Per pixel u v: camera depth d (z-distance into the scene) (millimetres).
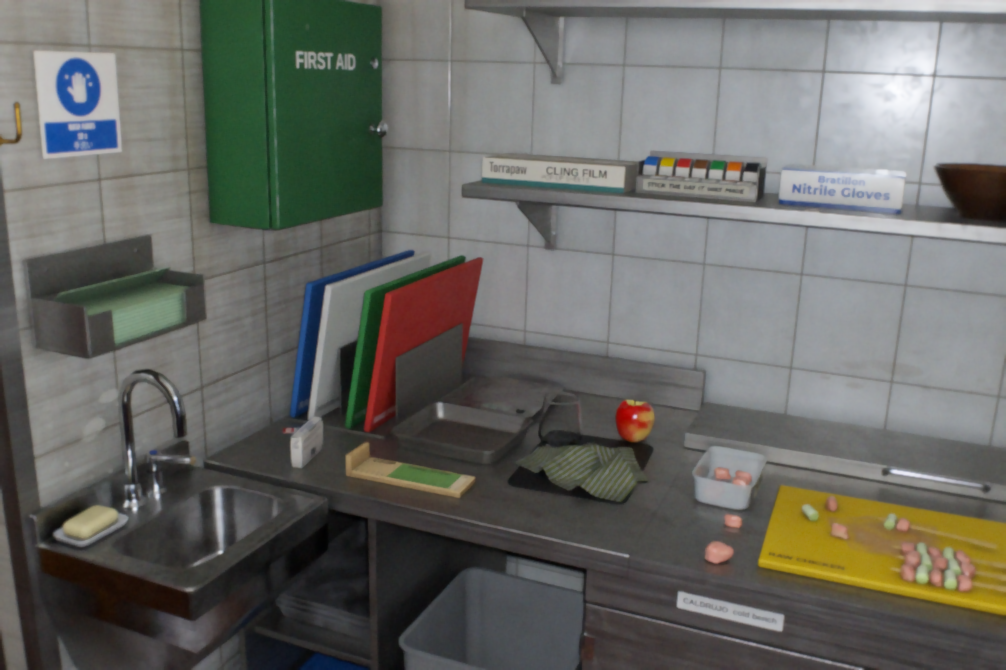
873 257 1810
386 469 1634
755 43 1800
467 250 2151
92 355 1299
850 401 1893
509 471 1671
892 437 1798
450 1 2023
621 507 1543
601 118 1955
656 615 1443
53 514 1390
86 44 1353
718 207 1652
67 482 1429
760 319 1926
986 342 1765
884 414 1873
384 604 1715
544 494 1583
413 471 1630
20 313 1309
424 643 1791
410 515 1526
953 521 1490
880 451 1726
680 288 1976
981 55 1653
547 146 2016
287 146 1594
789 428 1831
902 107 1725
